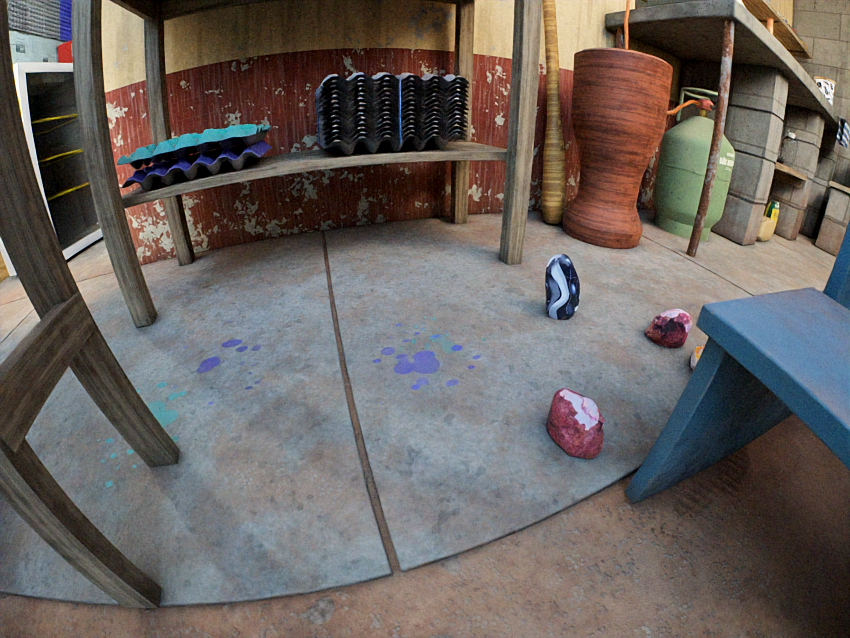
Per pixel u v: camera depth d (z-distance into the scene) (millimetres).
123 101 598
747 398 267
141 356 477
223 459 337
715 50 881
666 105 773
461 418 424
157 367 458
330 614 220
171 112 685
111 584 146
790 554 220
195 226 871
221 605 203
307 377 474
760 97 893
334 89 552
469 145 855
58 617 118
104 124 373
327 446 375
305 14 703
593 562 267
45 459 254
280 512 294
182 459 325
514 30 586
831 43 1070
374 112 599
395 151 688
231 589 214
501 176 1184
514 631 216
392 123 621
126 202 471
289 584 232
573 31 981
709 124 965
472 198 1187
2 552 126
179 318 589
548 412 433
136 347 496
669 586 232
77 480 252
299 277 753
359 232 1023
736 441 327
